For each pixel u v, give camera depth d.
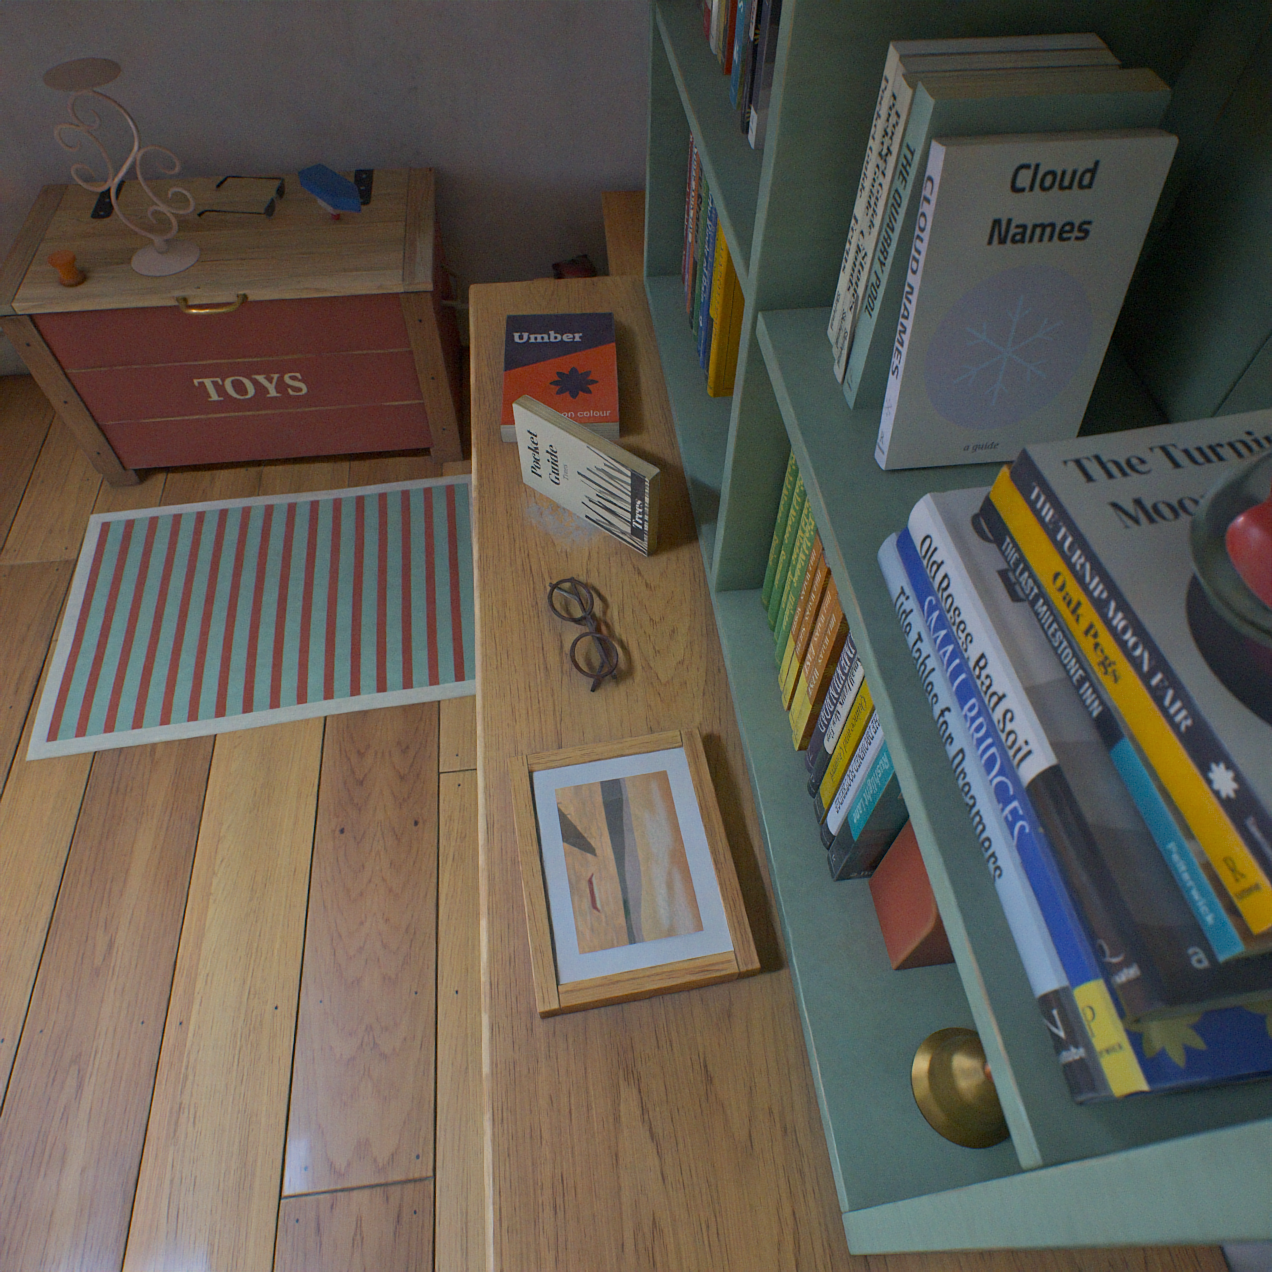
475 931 1.452
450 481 2.039
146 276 1.681
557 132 1.939
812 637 0.654
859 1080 0.586
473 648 1.769
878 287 0.463
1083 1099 0.300
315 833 1.554
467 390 2.233
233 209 1.821
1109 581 0.295
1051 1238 0.288
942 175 0.390
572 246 2.159
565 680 0.790
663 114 0.958
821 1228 0.557
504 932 0.661
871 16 0.447
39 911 1.460
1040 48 0.430
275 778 1.605
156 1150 1.265
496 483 0.931
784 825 0.690
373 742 1.651
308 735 1.657
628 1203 0.563
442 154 1.948
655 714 0.772
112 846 1.527
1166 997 0.267
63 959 1.417
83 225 1.779
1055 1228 0.285
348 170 1.951
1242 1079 0.293
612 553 0.878
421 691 1.711
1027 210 0.405
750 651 0.785
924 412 0.468
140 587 1.846
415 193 1.868
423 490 2.021
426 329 1.776
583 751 0.725
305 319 1.734
